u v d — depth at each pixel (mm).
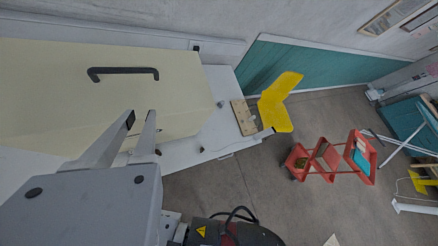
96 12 530
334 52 1492
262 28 868
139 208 75
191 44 753
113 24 579
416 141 3209
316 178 1954
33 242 58
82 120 289
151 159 113
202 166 1399
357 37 1361
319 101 2763
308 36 1095
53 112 276
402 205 2368
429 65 2976
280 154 1858
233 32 825
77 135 312
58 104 283
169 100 381
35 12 477
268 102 1478
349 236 1802
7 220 63
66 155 408
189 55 470
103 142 127
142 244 63
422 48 2499
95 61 343
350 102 3305
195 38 740
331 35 1184
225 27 775
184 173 1310
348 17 1032
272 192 1600
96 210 72
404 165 3189
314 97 2745
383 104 3970
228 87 939
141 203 78
